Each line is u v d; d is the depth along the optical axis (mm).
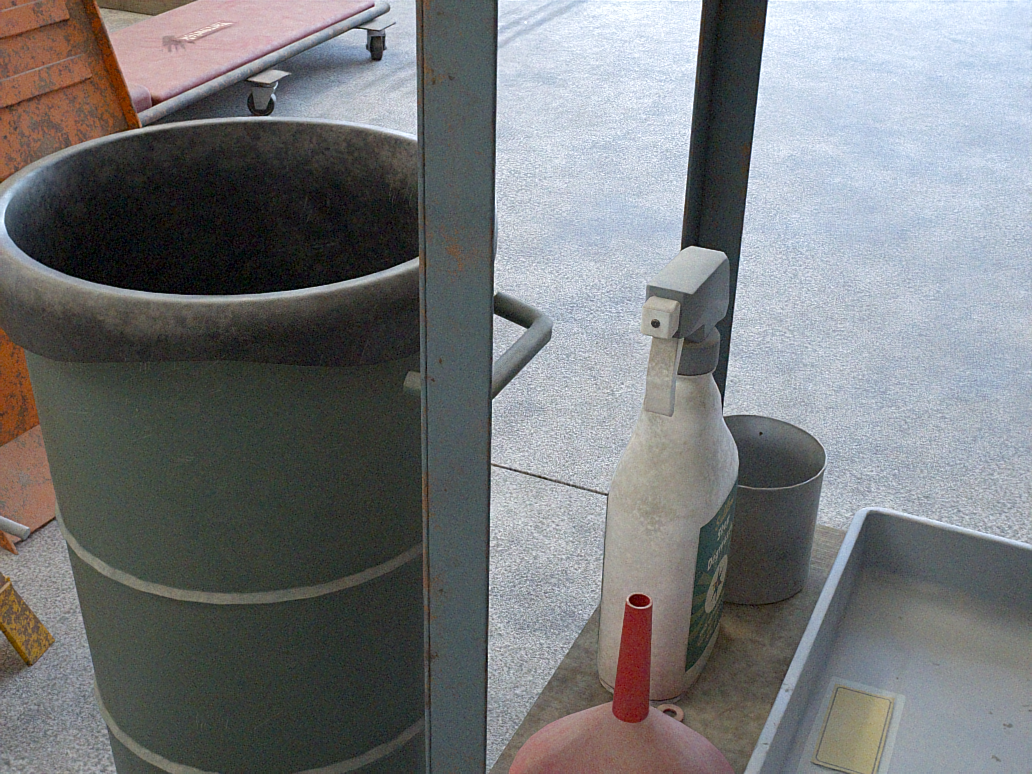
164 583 771
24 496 1346
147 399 705
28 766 1078
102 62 1335
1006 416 1590
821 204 2158
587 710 732
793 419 1574
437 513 597
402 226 902
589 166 2285
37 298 691
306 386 708
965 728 788
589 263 1942
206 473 725
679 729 719
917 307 1839
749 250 1994
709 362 734
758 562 873
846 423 1568
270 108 2464
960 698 810
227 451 718
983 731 787
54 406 750
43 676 1169
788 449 922
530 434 1532
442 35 494
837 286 1892
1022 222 2111
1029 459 1509
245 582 764
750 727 791
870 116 2551
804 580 906
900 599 892
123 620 805
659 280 691
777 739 724
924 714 798
